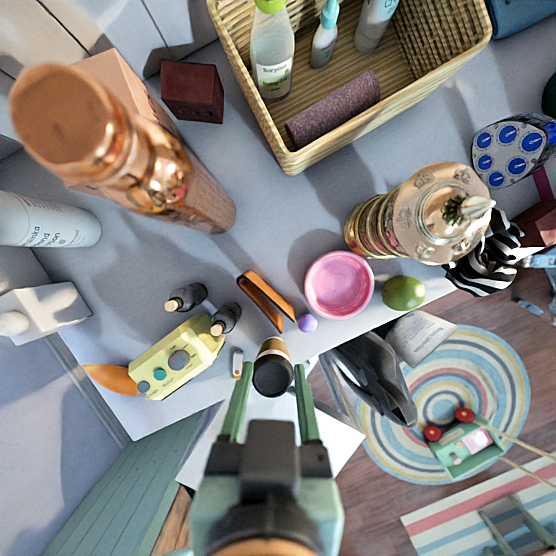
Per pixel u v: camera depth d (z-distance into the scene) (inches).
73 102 4.02
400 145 14.15
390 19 11.57
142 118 5.84
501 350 55.56
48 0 8.60
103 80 8.80
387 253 11.33
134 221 14.47
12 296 11.69
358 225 12.69
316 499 4.49
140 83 10.12
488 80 13.70
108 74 8.77
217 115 12.76
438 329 23.40
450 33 10.75
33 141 4.13
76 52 10.49
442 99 13.80
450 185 7.92
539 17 12.52
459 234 8.17
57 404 43.94
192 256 14.91
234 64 10.28
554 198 14.17
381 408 20.82
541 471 61.60
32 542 33.53
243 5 10.11
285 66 11.01
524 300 51.51
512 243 13.96
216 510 4.21
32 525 34.26
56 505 37.59
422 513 62.81
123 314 15.41
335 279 15.07
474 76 13.64
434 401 57.31
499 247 14.26
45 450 39.38
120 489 38.35
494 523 64.03
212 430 25.20
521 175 12.22
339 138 10.92
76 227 12.64
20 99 4.01
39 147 4.16
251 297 12.27
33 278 13.89
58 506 37.76
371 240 11.42
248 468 4.24
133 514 31.95
